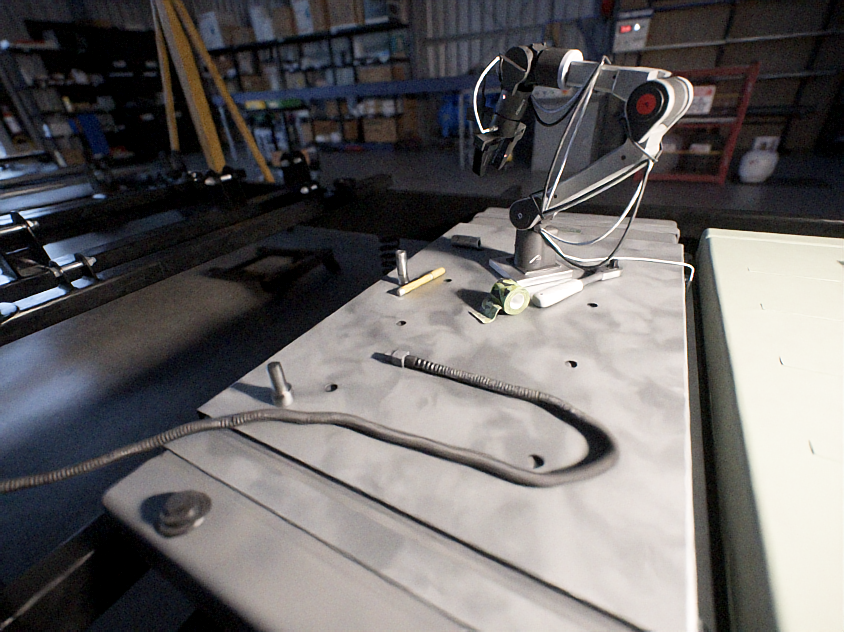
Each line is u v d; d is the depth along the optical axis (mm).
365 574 366
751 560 366
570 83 653
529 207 776
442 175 4737
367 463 462
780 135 4887
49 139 6980
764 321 675
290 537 401
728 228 1120
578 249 990
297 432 512
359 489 434
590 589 334
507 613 329
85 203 1560
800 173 3806
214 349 1730
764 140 3580
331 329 731
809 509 389
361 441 492
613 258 841
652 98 555
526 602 335
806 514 384
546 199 755
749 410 504
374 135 6932
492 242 1073
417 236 1652
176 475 474
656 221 1155
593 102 4037
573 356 613
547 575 346
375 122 6802
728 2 4394
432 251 1044
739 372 568
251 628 343
